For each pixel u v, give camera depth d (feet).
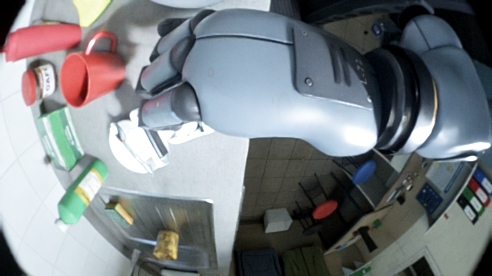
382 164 4.793
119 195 1.057
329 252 4.842
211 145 0.937
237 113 0.166
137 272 1.788
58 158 0.541
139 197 1.088
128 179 0.988
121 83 0.631
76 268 0.525
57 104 0.556
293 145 4.683
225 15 0.167
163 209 1.222
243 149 0.982
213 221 1.348
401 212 3.435
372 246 3.153
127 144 0.824
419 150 0.179
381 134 0.181
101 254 1.074
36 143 0.437
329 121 0.174
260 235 5.844
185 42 0.166
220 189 1.139
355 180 3.897
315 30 0.179
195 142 0.911
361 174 3.780
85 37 0.437
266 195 5.716
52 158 0.526
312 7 1.808
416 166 2.829
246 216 6.313
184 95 0.165
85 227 0.963
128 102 0.717
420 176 2.955
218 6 0.557
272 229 6.084
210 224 1.364
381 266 3.341
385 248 3.570
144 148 0.858
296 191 5.886
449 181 1.724
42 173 0.491
